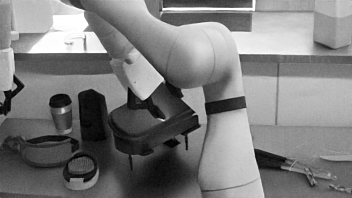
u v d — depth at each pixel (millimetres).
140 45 833
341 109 1554
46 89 1657
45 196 1333
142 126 1342
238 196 787
